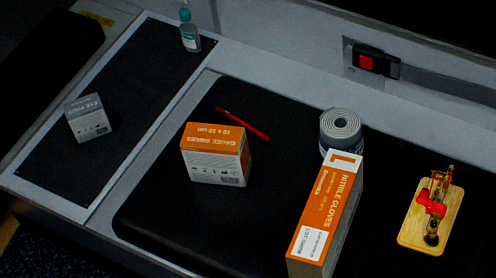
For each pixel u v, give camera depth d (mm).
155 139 1647
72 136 1647
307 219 1345
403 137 1660
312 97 1721
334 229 1334
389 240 1451
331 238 1324
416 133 1667
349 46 1649
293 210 1486
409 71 1600
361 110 1701
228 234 1454
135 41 1814
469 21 1396
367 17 1569
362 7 1486
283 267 1416
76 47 1730
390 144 1584
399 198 1506
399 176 1536
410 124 1681
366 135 1597
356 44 1611
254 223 1468
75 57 1732
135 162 1612
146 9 1880
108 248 1744
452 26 1428
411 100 1715
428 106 1706
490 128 1673
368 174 1538
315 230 1332
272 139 1584
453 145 1650
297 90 1732
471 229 1467
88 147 1630
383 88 1717
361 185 1483
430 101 1690
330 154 1426
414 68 1588
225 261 1423
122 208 1489
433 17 1426
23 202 1757
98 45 1797
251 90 1664
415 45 1573
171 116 1684
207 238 1449
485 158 1632
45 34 1748
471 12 1377
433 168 1550
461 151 1641
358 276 1407
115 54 1789
